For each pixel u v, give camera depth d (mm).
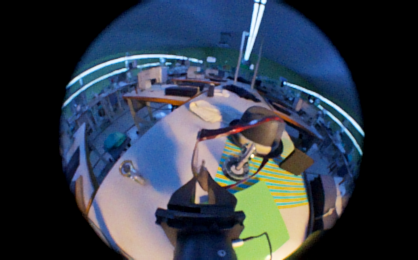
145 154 219
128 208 89
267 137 247
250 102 745
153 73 669
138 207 104
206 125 368
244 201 151
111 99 1245
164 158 224
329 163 1038
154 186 158
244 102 705
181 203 58
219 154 263
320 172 870
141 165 189
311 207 86
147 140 261
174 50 8813
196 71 1661
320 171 892
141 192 135
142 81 761
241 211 58
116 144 472
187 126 348
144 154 218
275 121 228
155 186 159
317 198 87
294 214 99
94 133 884
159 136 285
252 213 127
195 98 615
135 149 222
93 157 531
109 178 115
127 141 570
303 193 144
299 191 155
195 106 448
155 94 666
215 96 709
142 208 106
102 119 1066
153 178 173
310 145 802
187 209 58
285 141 357
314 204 85
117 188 110
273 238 60
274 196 161
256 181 200
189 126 349
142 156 211
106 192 79
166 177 184
